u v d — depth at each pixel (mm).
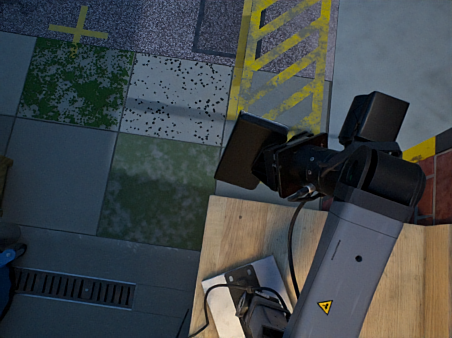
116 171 1714
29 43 1828
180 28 1888
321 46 1907
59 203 1671
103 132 1752
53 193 1679
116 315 1583
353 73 1884
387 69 1899
